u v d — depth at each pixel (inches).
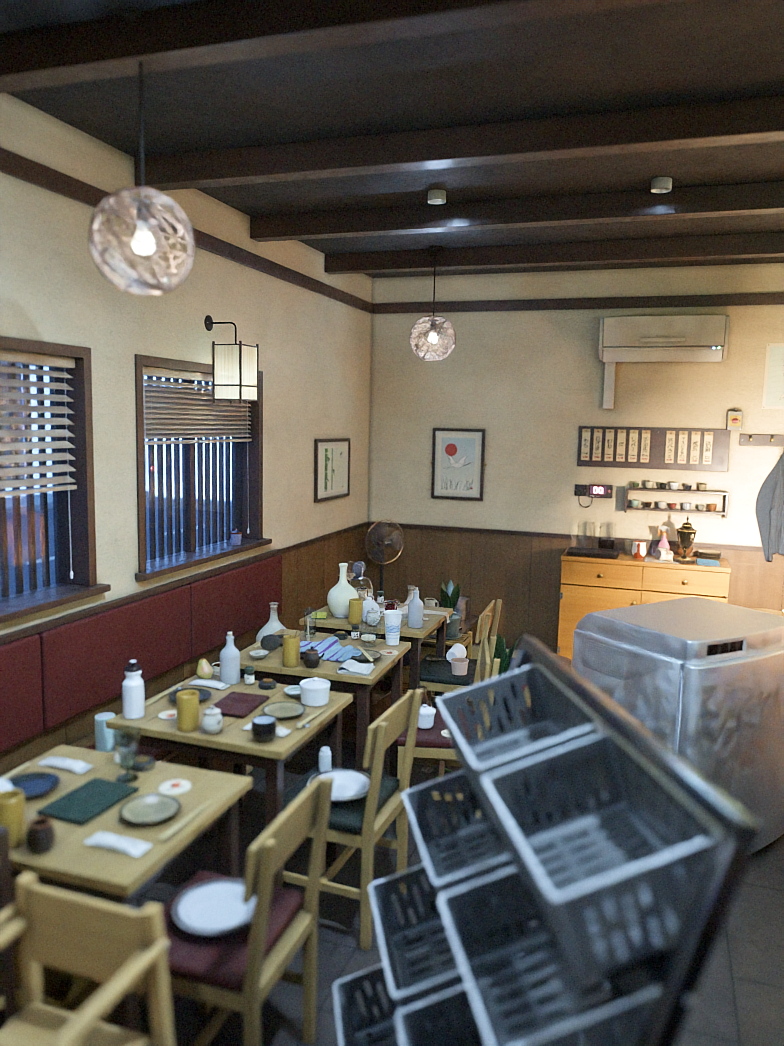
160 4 86.58
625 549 234.89
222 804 88.28
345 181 149.40
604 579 220.37
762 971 103.83
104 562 137.39
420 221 164.74
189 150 133.93
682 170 138.62
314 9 81.75
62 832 81.45
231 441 177.82
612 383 228.49
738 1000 98.47
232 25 84.79
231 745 104.75
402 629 163.74
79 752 100.78
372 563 261.15
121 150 134.70
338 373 229.41
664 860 47.26
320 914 113.71
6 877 70.72
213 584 167.82
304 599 216.62
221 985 75.48
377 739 102.14
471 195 156.76
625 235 186.83
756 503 222.03
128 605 141.56
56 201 121.76
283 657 137.71
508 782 62.55
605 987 57.68
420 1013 63.94
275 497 196.71
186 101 113.11
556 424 237.31
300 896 88.48
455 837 81.37
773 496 217.18
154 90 109.53
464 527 249.47
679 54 95.50
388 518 257.63
